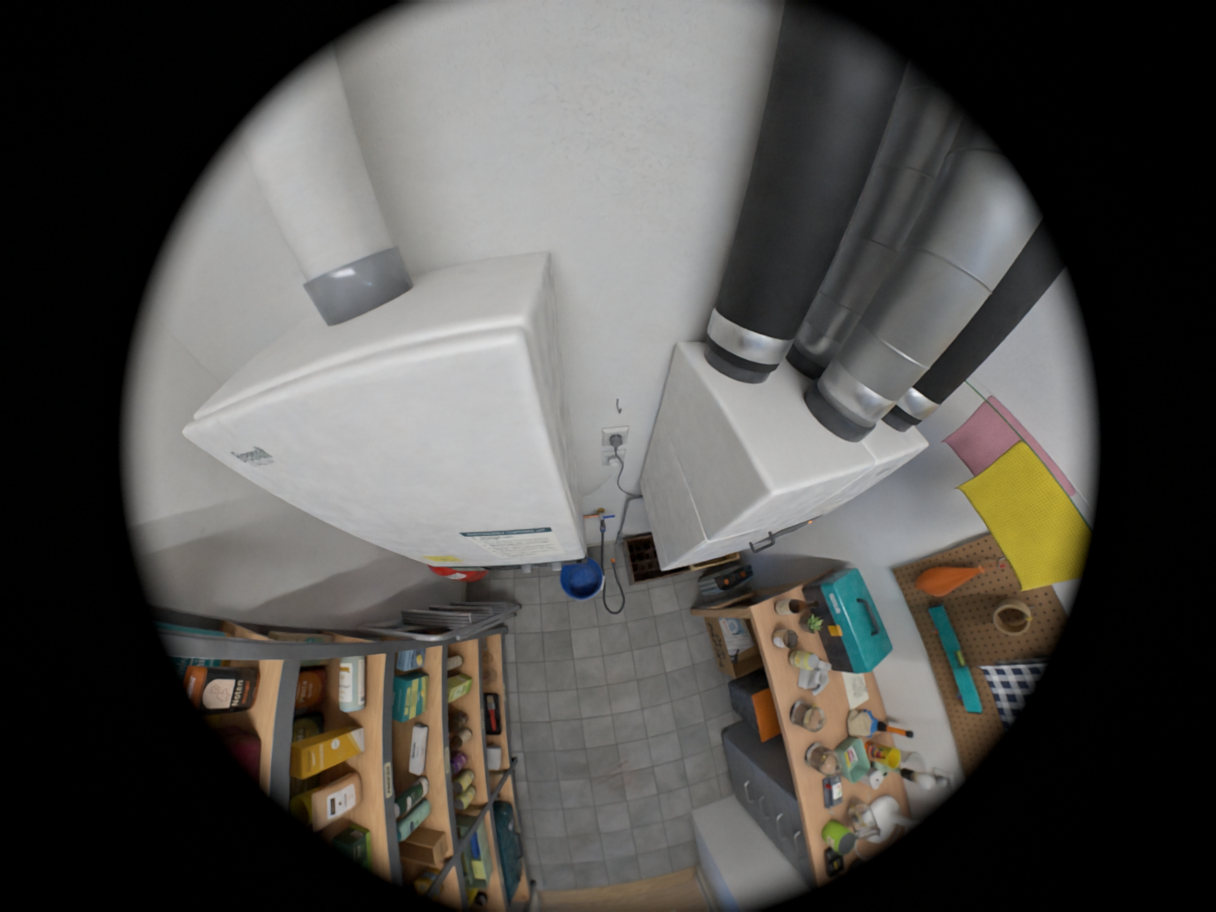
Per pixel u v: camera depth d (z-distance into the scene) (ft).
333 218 0.307
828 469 0.856
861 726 1.220
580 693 3.576
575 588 5.008
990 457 0.736
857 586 2.036
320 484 0.552
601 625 4.515
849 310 0.935
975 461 0.852
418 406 0.417
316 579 1.508
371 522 0.840
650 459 2.454
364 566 2.246
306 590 1.350
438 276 0.738
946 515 1.266
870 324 0.686
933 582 1.186
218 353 0.607
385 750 0.844
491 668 3.471
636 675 3.842
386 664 1.332
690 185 0.788
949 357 0.631
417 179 0.572
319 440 0.410
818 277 0.707
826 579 2.346
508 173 0.666
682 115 0.533
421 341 0.355
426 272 0.862
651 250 1.049
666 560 2.170
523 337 0.373
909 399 0.900
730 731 2.810
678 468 1.723
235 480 0.872
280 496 0.561
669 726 3.128
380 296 0.530
